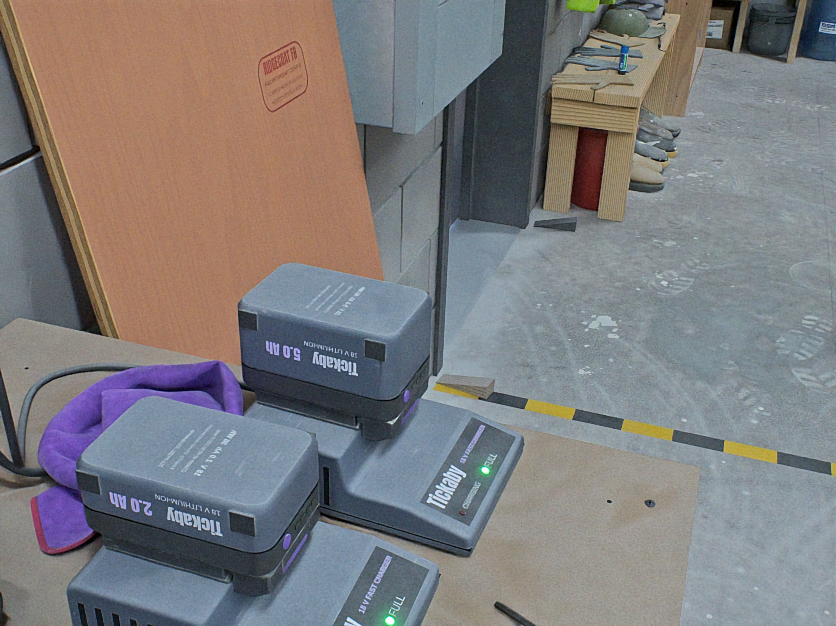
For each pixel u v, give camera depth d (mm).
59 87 826
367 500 637
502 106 3058
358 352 615
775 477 2115
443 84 1523
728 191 3582
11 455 643
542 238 3171
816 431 2270
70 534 636
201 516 500
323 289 657
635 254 3085
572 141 3232
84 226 857
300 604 551
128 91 912
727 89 4766
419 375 663
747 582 1836
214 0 1047
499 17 1787
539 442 743
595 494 691
